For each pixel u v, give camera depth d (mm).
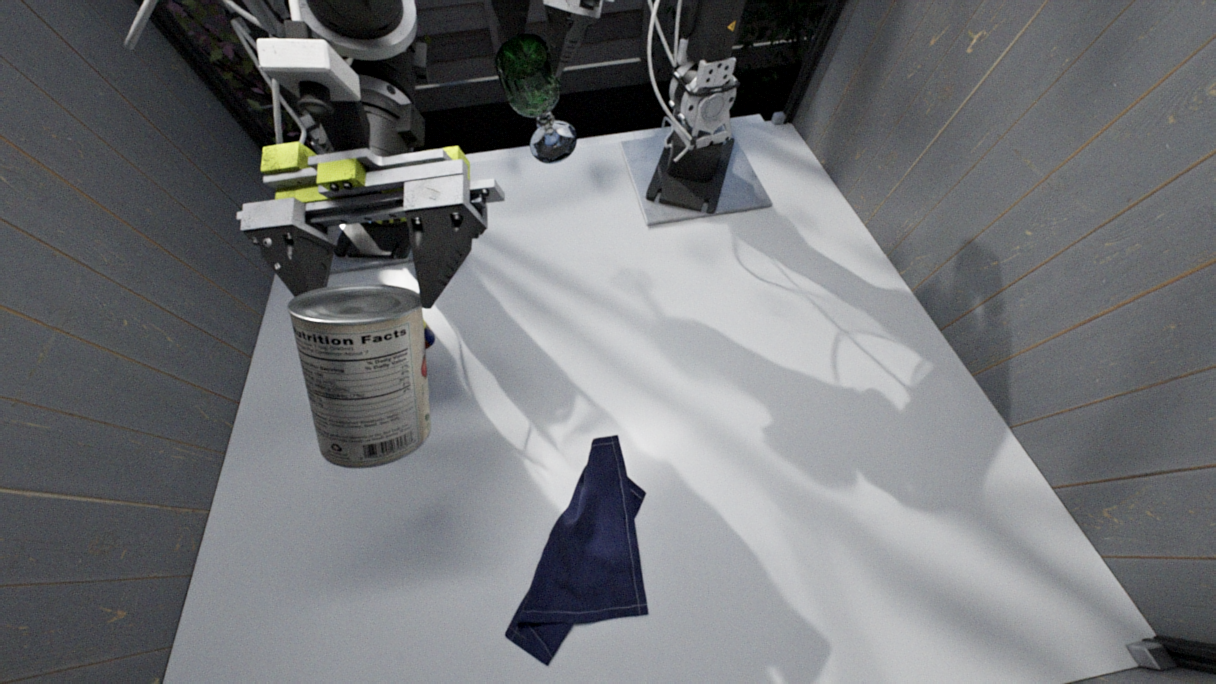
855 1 622
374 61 278
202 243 536
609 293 624
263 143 673
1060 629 402
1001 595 418
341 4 228
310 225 287
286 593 438
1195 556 364
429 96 2330
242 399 554
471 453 508
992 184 476
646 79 2439
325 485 494
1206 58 314
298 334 242
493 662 403
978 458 486
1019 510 456
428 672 401
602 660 401
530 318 605
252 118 647
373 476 497
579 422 523
